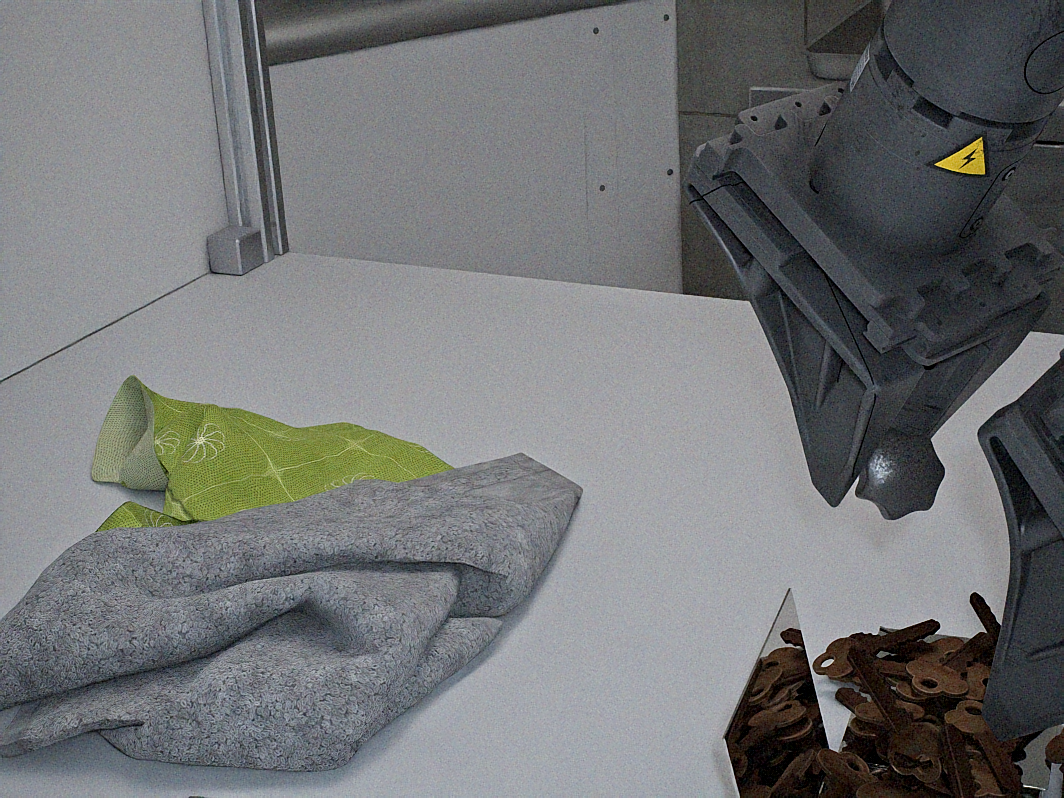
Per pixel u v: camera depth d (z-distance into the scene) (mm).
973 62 504
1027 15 489
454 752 718
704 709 737
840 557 850
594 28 2030
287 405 1059
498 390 1063
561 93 2032
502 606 797
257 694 703
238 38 1247
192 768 718
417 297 1223
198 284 1273
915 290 550
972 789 611
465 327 1164
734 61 2608
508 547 800
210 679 706
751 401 1028
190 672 740
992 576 826
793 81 1948
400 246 1976
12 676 735
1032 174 1846
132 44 1191
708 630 795
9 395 1097
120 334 1187
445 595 769
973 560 841
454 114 1964
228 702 703
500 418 1024
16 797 706
